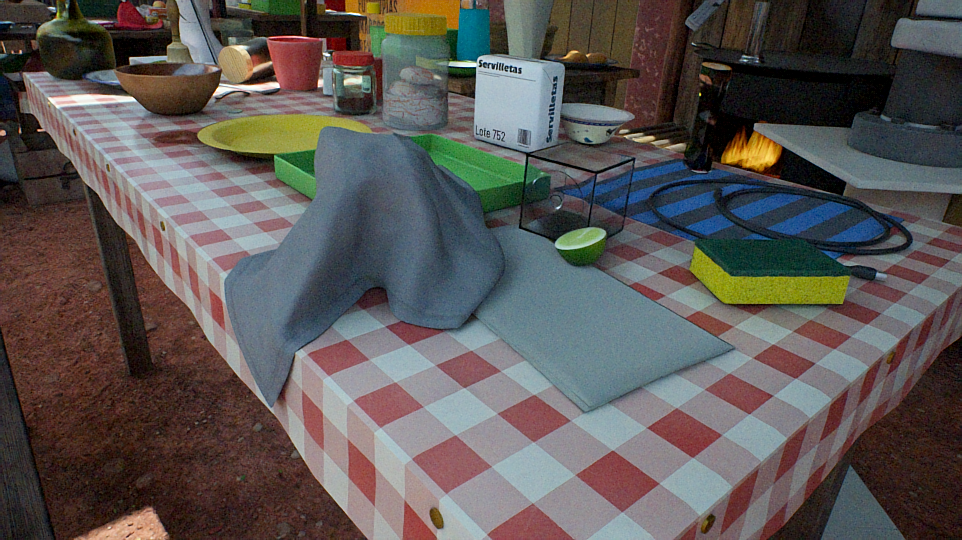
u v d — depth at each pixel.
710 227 0.646
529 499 0.295
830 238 0.633
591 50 3.617
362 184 0.437
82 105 1.034
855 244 0.612
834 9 2.319
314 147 0.847
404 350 0.407
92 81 1.125
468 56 1.731
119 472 1.276
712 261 0.501
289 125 0.926
